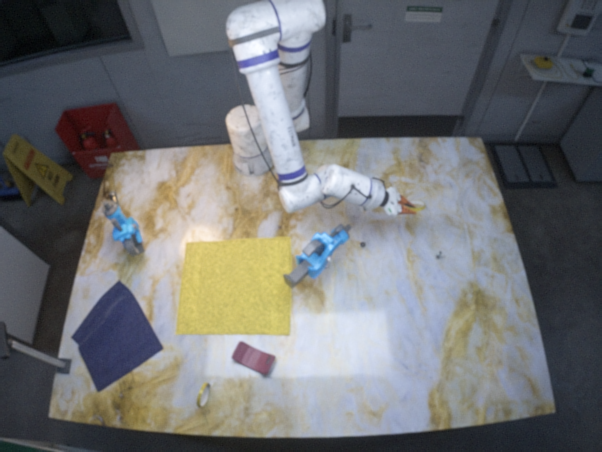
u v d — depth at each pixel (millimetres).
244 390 1293
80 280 1546
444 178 1697
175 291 1499
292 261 1536
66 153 2949
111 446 1924
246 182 1750
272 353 1355
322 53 2232
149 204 1724
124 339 1402
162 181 1787
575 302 2167
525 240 2421
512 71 2273
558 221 2475
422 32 2071
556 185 2621
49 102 2462
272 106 1137
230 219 1654
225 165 1810
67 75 2276
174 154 1870
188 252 1580
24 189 2718
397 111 2627
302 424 1223
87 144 2641
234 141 1614
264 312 1431
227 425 1233
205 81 2403
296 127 1637
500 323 1345
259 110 1161
